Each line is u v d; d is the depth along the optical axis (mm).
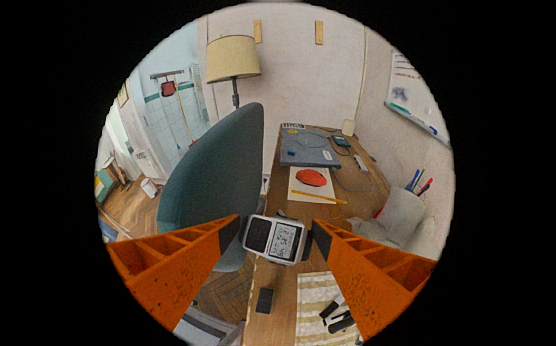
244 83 576
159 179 1367
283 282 180
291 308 142
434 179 149
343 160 442
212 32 287
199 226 64
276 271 196
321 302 142
